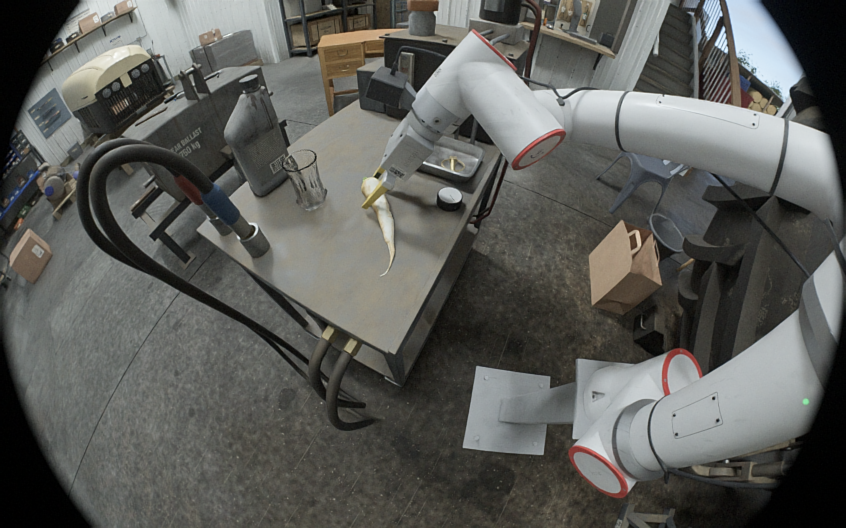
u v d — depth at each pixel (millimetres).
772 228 355
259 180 478
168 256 1369
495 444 923
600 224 1669
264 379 1034
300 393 1018
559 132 248
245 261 422
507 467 873
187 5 2971
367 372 1097
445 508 777
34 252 1007
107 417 723
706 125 143
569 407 526
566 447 905
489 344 1188
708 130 143
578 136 289
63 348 837
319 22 3538
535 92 267
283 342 711
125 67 1278
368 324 373
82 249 1343
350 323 372
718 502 537
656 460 169
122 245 200
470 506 781
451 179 549
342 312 381
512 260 1460
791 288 275
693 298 750
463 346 1181
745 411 86
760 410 73
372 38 1830
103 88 1164
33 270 1006
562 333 1220
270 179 500
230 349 1092
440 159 590
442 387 1073
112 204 1678
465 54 263
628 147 239
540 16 428
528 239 1552
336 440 920
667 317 1260
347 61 1867
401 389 1062
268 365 1073
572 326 1241
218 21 3258
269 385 1021
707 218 1884
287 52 3858
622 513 664
